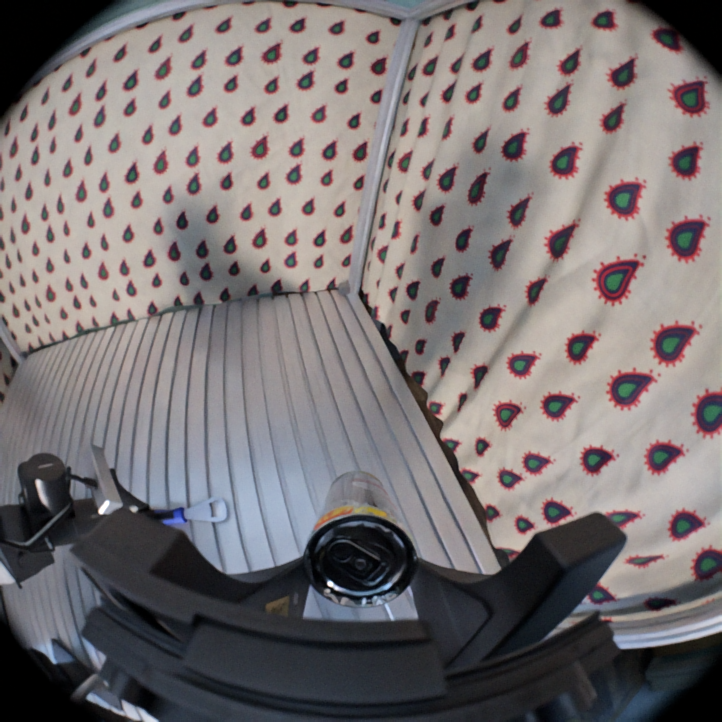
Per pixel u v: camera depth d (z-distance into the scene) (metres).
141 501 0.269
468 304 0.411
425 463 0.469
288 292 0.979
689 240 0.088
